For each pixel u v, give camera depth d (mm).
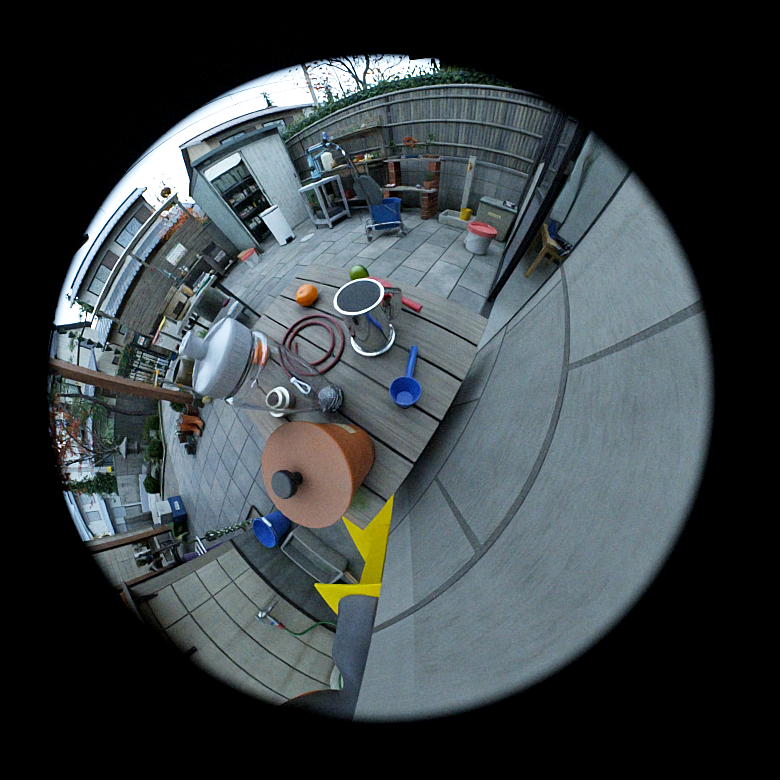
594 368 58
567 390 83
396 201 1024
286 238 1735
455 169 750
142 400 1412
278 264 1633
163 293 1164
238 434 1064
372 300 250
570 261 94
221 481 995
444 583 72
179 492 1104
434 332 299
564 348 99
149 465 1262
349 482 122
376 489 249
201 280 841
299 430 140
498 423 176
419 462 437
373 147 730
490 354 352
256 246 1817
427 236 1271
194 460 1134
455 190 1032
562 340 105
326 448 132
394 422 272
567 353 93
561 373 96
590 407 55
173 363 1963
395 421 272
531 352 165
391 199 1016
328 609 401
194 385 70
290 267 1520
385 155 781
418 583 91
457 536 110
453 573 75
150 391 606
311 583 539
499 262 1055
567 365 90
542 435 93
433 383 276
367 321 209
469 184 804
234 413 1123
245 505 902
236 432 1073
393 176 1009
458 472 201
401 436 264
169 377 1885
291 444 138
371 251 1311
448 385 271
